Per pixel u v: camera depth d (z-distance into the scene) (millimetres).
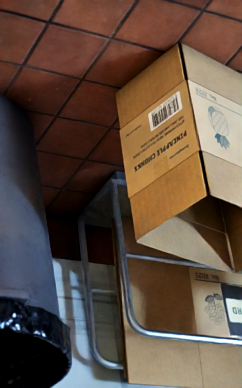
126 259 2469
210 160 2013
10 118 2239
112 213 2737
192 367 2623
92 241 2796
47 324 1944
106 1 2029
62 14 2049
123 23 2097
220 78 2220
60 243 2736
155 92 2186
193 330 2684
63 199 2723
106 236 2832
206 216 2333
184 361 2620
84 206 2772
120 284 2639
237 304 2562
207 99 2130
